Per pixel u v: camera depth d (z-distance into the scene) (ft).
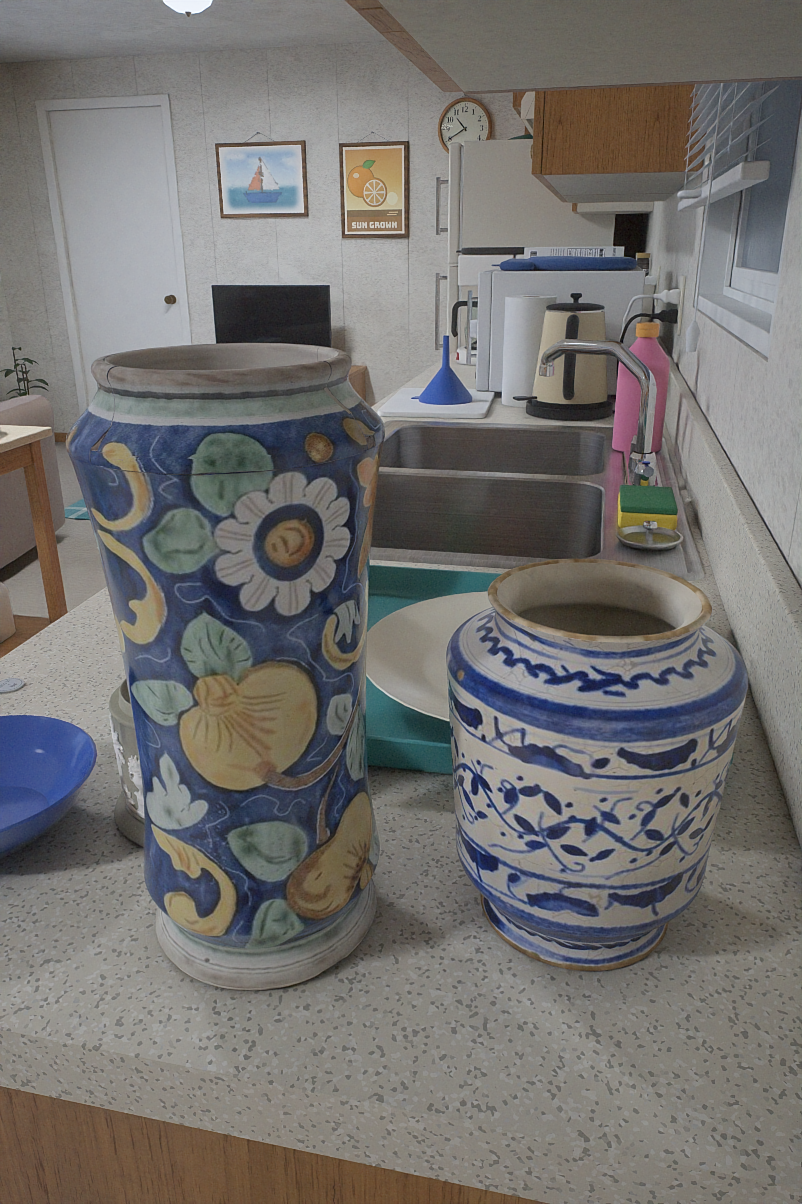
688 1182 1.117
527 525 4.438
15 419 11.482
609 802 1.213
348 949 1.427
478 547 4.530
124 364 1.225
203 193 17.194
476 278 8.285
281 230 17.127
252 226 17.220
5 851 1.606
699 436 3.799
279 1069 1.242
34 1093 1.360
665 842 1.261
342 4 13.207
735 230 4.898
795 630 1.854
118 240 18.007
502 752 1.254
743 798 1.842
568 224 12.280
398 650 2.410
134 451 1.043
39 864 1.661
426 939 1.473
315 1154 1.267
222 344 1.332
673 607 1.376
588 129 5.232
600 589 1.475
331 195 16.688
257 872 1.288
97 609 2.838
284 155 16.551
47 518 7.949
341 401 1.146
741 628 2.467
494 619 1.368
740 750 2.017
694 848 1.308
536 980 1.389
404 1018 1.323
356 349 17.658
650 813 1.226
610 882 1.275
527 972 1.405
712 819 1.324
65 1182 1.429
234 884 1.292
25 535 11.882
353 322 17.474
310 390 1.100
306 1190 1.301
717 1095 1.199
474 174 12.309
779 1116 1.169
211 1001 1.355
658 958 1.430
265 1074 1.235
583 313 5.665
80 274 18.451
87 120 17.264
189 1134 1.313
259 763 1.226
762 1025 1.306
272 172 16.710
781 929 1.489
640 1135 1.146
